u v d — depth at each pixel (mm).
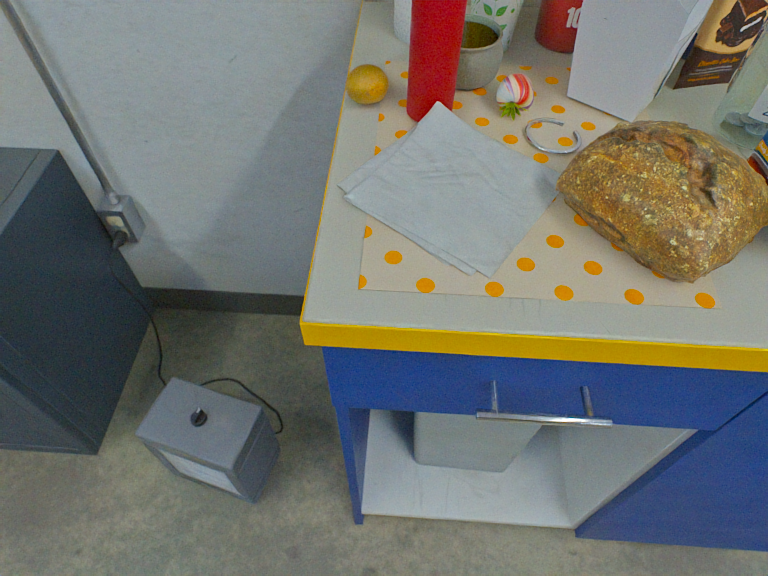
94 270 1233
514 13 660
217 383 1406
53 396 1111
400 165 561
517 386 565
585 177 480
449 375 556
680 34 511
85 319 1209
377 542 1173
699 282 473
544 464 1160
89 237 1207
